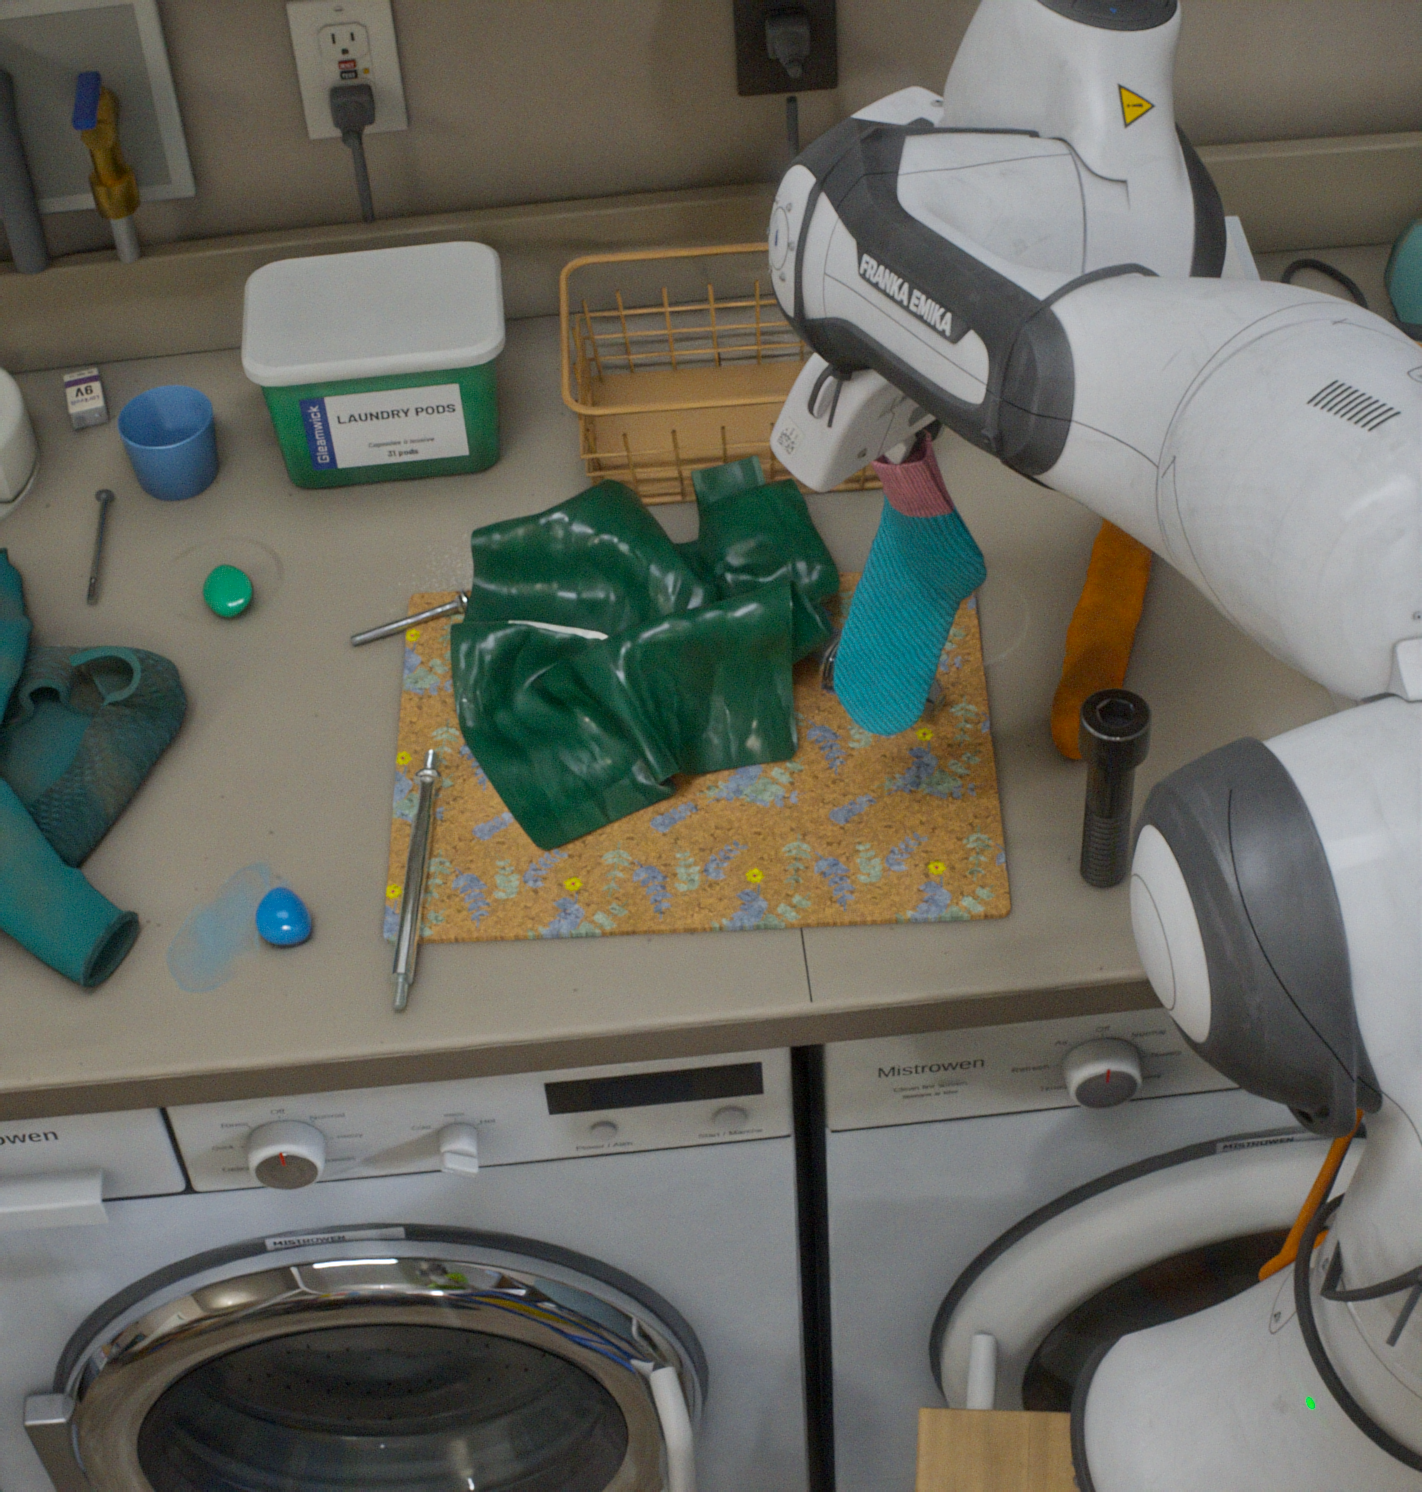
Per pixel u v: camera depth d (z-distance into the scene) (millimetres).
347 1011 1614
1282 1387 990
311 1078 1607
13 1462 2005
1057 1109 1773
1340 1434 965
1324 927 797
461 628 1744
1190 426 900
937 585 1465
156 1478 1966
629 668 1677
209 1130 1709
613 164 1981
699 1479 2100
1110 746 1541
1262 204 1996
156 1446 1948
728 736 1712
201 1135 1712
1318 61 1958
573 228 1966
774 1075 1713
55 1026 1618
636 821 1692
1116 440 942
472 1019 1606
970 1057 1716
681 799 1702
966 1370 1930
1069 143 1133
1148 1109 1782
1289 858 801
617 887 1659
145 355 2017
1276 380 875
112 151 1878
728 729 1711
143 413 1917
